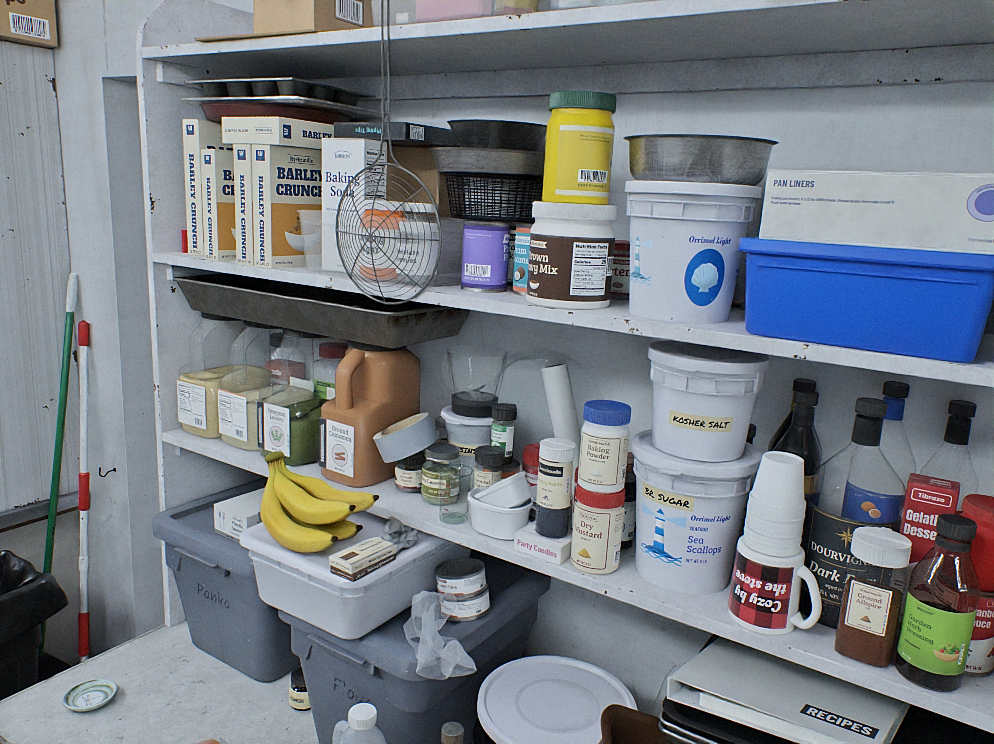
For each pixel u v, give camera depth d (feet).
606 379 4.724
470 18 3.741
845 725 3.249
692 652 4.704
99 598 8.622
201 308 5.379
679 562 3.672
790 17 3.086
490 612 4.494
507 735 3.922
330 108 4.807
